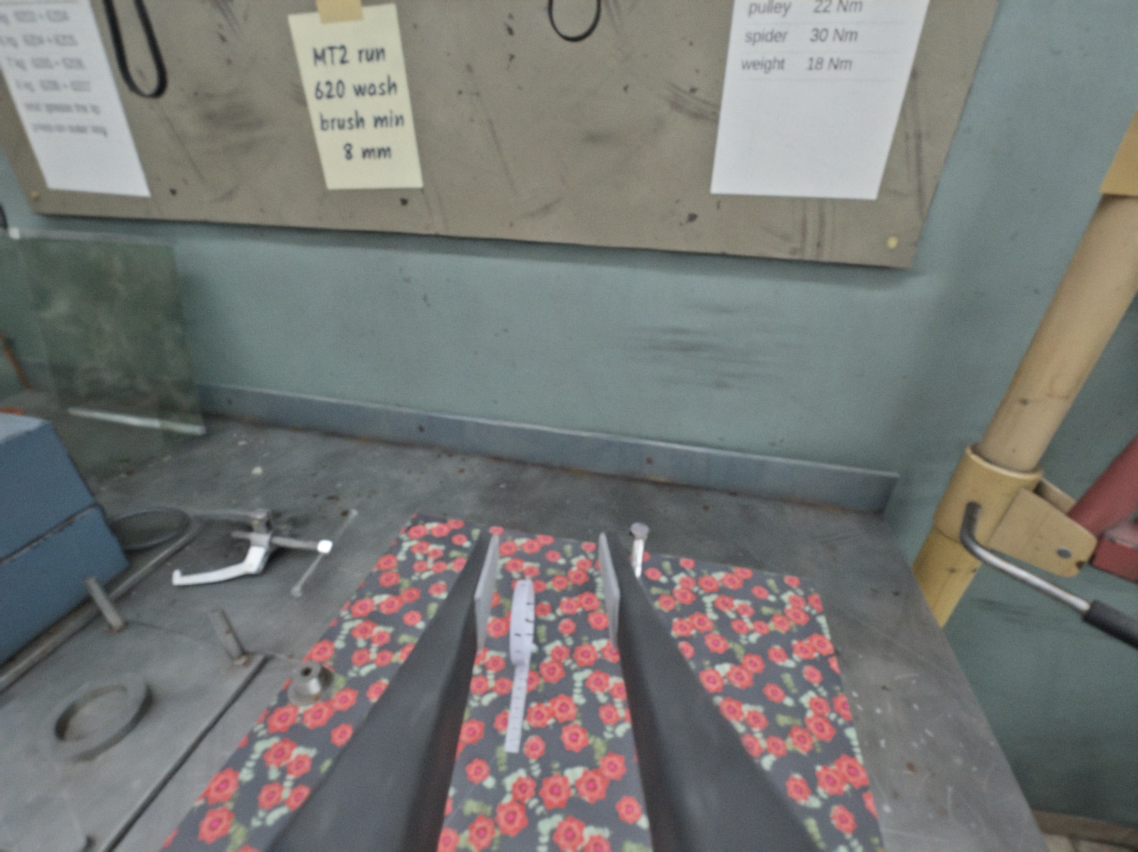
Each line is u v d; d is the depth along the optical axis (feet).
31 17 2.168
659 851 0.191
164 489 2.446
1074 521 1.787
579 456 2.663
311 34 1.978
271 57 2.053
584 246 2.222
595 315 2.369
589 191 2.057
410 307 2.555
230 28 2.029
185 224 2.593
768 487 2.512
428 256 2.399
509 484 2.575
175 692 1.516
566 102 1.916
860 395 2.288
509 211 2.165
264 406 2.973
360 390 2.890
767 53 1.711
